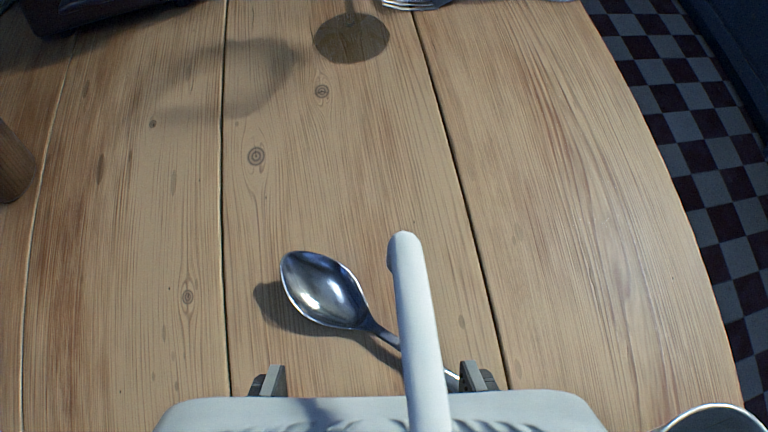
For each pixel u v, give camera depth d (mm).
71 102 476
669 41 1543
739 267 1155
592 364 342
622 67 1482
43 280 383
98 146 447
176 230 403
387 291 375
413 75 470
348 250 391
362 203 409
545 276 375
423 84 464
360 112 451
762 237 1191
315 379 346
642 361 339
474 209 404
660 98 1423
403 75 470
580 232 391
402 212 405
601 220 395
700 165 1308
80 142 451
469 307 367
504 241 390
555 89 459
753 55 1257
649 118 1388
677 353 340
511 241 390
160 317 368
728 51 1374
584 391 333
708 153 1326
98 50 511
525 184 413
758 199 1249
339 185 418
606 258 380
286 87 468
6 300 374
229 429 93
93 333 362
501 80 465
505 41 489
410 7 518
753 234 1197
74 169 436
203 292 378
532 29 497
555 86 461
